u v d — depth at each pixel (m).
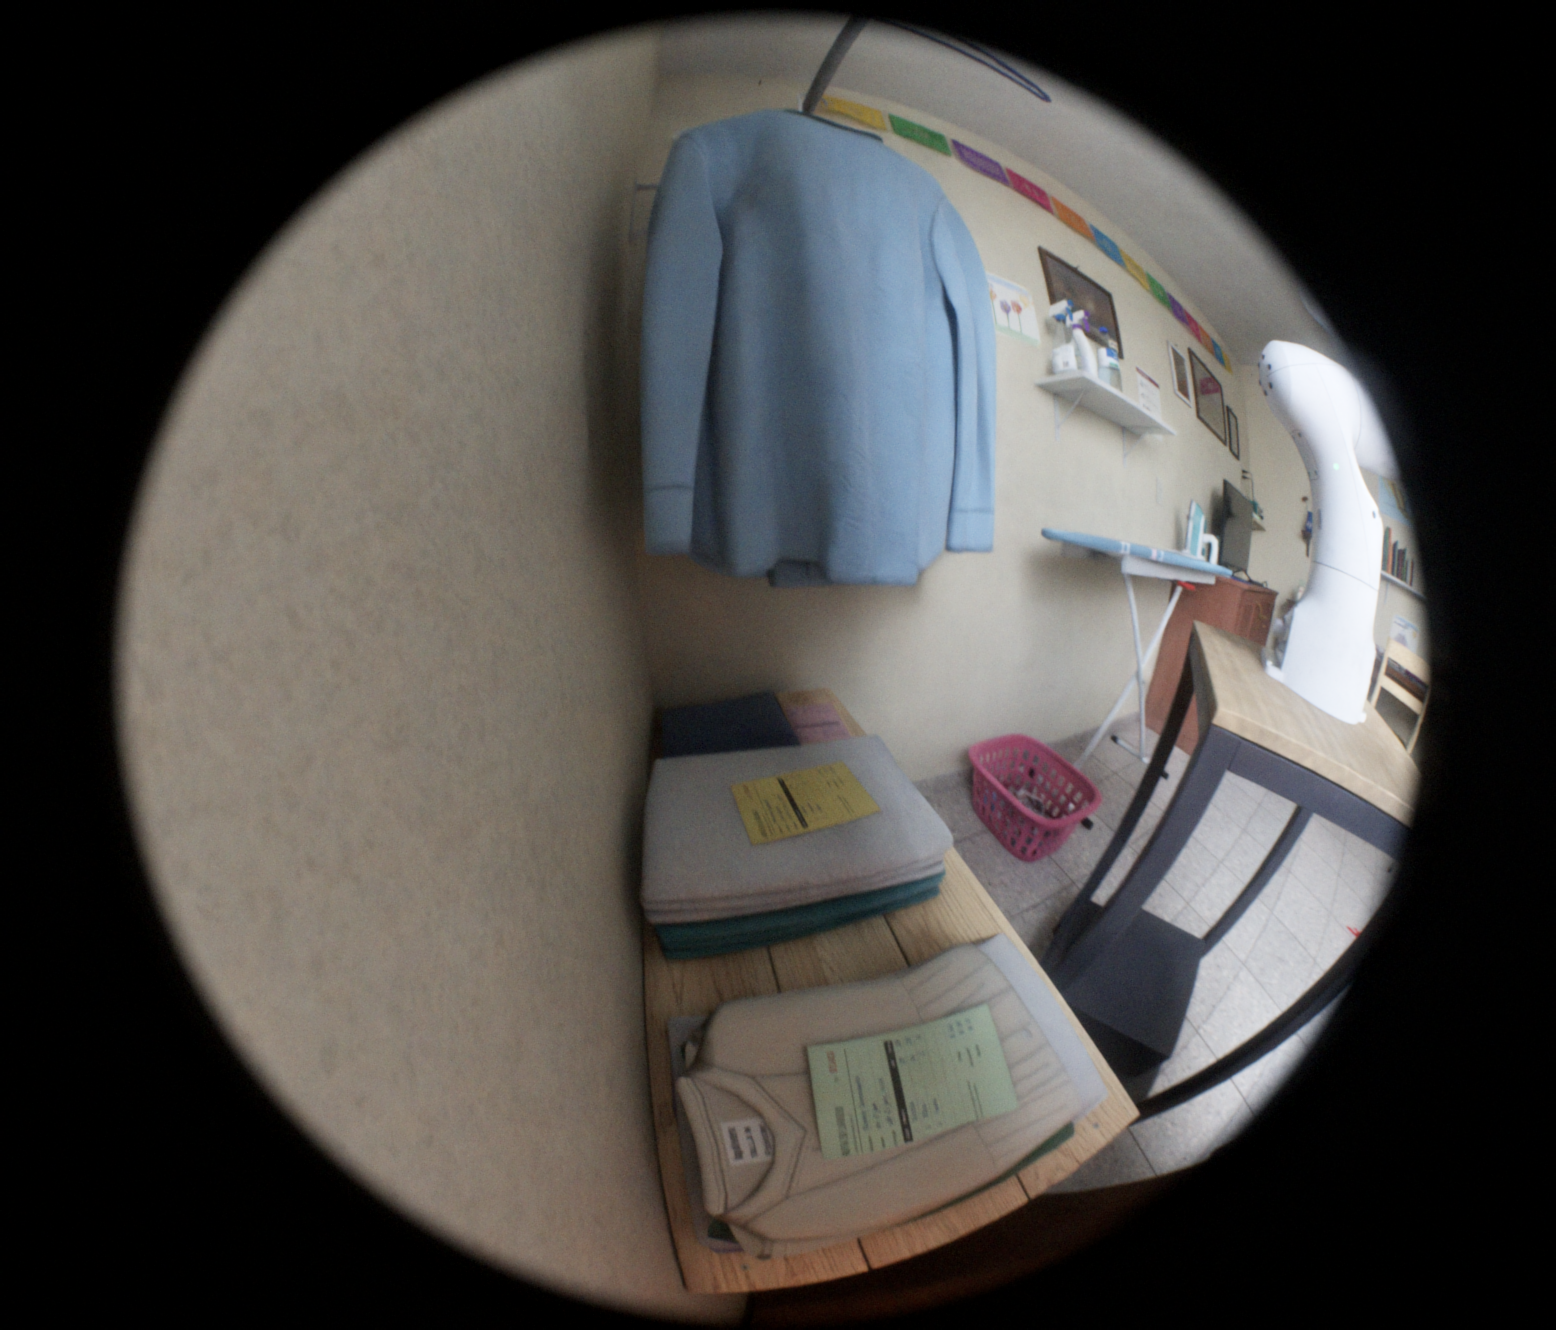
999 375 0.772
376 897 0.066
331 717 0.066
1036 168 0.398
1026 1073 0.157
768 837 0.396
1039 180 0.432
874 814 0.422
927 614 0.989
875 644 0.990
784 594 0.896
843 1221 0.075
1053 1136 0.100
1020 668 1.133
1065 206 0.477
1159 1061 0.189
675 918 0.342
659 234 0.252
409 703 0.106
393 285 0.050
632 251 0.518
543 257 0.163
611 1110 0.141
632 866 0.427
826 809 0.433
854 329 0.320
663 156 0.383
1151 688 1.390
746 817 0.425
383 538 0.090
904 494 0.428
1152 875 0.224
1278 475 0.897
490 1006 0.098
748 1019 0.235
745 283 0.296
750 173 0.234
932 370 0.424
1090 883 0.595
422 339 0.082
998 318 0.701
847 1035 0.219
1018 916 0.754
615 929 0.300
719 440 0.372
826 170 0.225
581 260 0.247
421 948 0.077
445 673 0.133
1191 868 0.674
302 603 0.055
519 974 0.130
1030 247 0.592
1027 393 0.801
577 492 0.354
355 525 0.075
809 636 0.946
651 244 0.261
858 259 0.300
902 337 0.355
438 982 0.077
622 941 0.310
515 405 0.188
